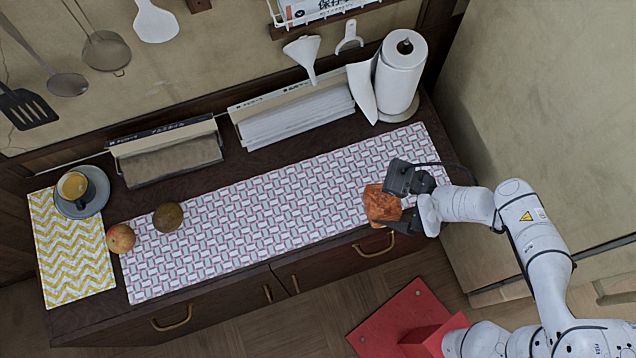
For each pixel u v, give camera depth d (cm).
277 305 202.0
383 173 130.2
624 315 198.0
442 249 208.0
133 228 126.8
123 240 119.6
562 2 86.1
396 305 199.7
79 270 123.3
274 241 124.9
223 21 102.3
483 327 101.1
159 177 128.3
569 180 101.7
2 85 87.3
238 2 98.6
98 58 90.1
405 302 200.0
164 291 121.5
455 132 151.6
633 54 74.6
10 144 116.1
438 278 204.2
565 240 110.8
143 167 127.2
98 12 88.5
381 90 124.9
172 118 130.6
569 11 85.1
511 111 115.2
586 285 202.1
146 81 112.0
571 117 94.3
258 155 132.6
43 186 131.0
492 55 115.1
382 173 130.2
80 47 94.9
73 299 121.0
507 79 112.2
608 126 85.2
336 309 201.0
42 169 131.6
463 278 191.4
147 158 127.3
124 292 121.7
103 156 133.4
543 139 106.1
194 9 93.5
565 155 100.2
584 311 198.8
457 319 131.8
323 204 127.8
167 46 103.4
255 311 201.4
